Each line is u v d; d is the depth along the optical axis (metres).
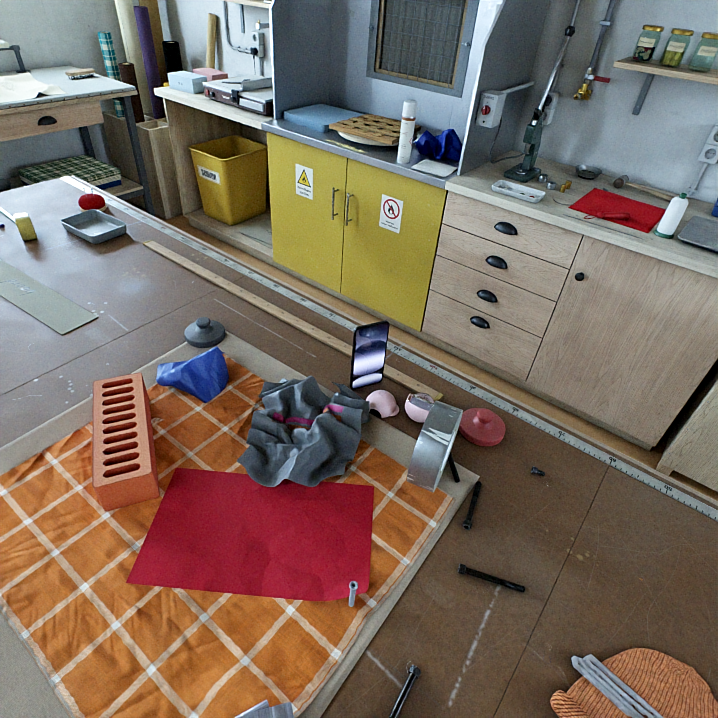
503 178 2.106
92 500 0.789
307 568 0.726
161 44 3.409
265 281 1.336
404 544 0.767
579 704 0.607
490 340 2.322
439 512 0.815
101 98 2.802
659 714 0.606
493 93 1.907
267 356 1.095
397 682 0.623
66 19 3.126
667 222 1.712
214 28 3.195
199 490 0.816
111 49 3.191
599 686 0.624
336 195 2.477
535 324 2.133
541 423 0.992
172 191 3.526
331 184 2.462
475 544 0.777
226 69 3.351
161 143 3.300
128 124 3.044
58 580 0.690
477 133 2.054
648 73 1.963
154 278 1.312
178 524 0.767
